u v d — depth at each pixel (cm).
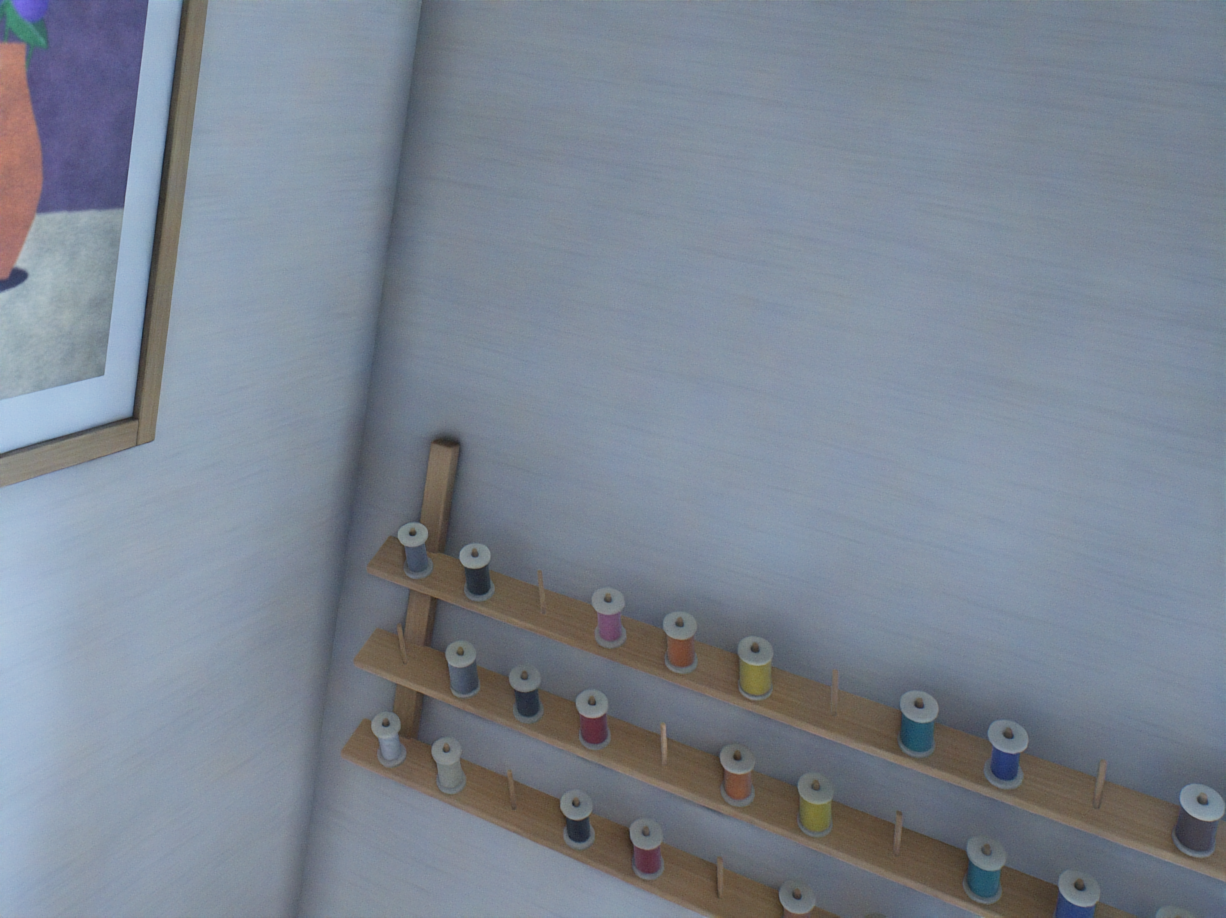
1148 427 110.7
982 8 116.0
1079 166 112.7
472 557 132.4
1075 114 112.8
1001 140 115.5
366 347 143.3
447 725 141.3
